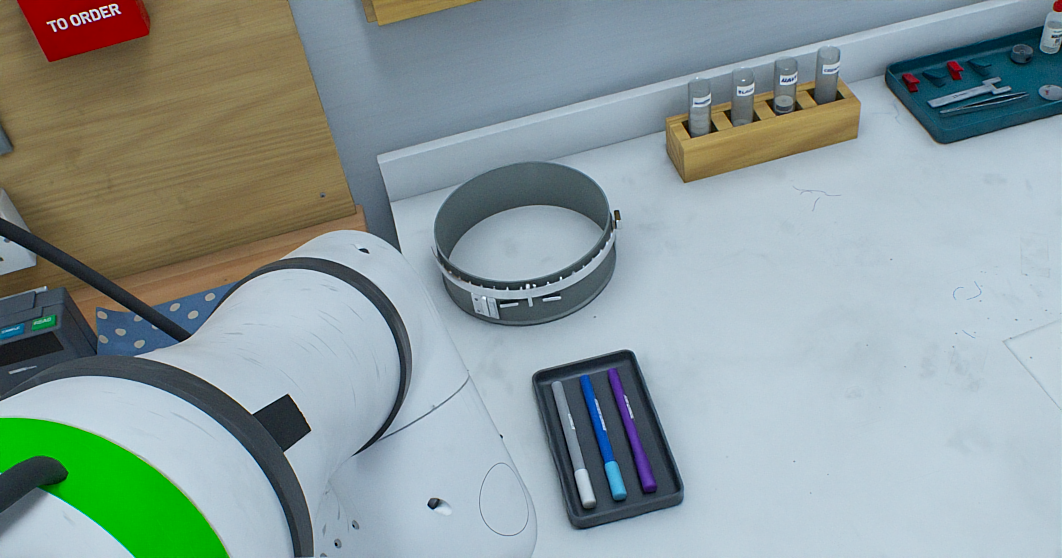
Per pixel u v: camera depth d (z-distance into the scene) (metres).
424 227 1.164
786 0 1.174
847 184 1.114
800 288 1.021
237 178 1.123
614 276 1.069
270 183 1.138
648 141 1.212
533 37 1.133
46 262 1.140
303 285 0.491
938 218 1.060
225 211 1.150
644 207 1.134
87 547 0.233
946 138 1.127
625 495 0.872
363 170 1.205
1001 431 0.875
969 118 1.156
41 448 0.258
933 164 1.117
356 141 1.174
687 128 1.157
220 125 1.072
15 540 0.221
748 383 0.951
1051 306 0.959
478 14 1.098
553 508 0.889
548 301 1.020
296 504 0.328
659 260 1.076
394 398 0.520
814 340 0.974
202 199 1.132
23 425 0.270
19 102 0.999
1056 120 1.138
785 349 0.971
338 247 0.564
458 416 0.585
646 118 1.202
